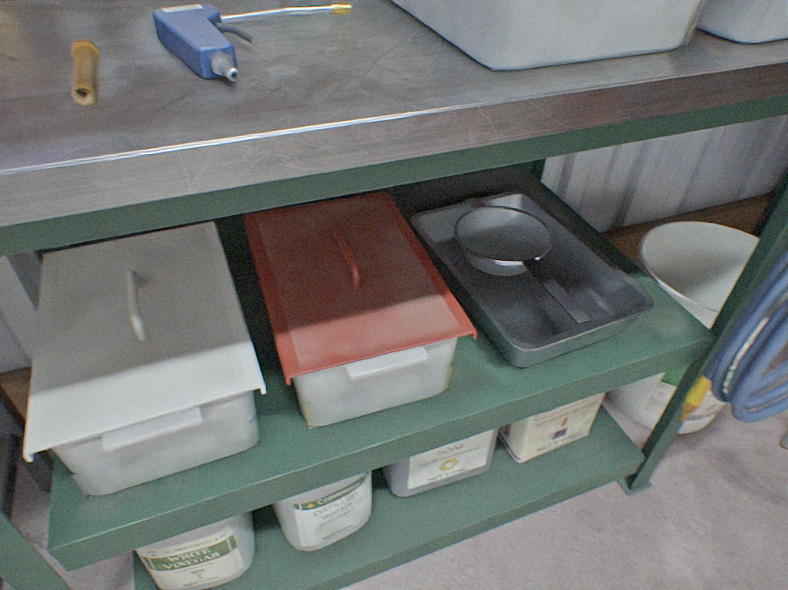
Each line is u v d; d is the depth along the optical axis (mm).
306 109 359
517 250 933
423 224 928
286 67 415
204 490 609
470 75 411
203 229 765
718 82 441
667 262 1224
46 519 1029
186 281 682
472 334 637
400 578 965
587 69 427
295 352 598
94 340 604
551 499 985
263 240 749
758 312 691
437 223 940
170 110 351
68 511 587
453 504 943
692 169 1505
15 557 539
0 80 381
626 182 1468
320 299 663
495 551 1004
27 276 1019
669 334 808
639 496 1091
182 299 657
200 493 606
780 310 668
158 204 367
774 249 706
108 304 648
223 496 609
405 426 678
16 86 376
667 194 1538
